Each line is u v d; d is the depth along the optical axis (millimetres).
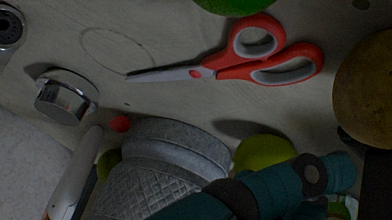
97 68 443
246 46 333
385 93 239
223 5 220
